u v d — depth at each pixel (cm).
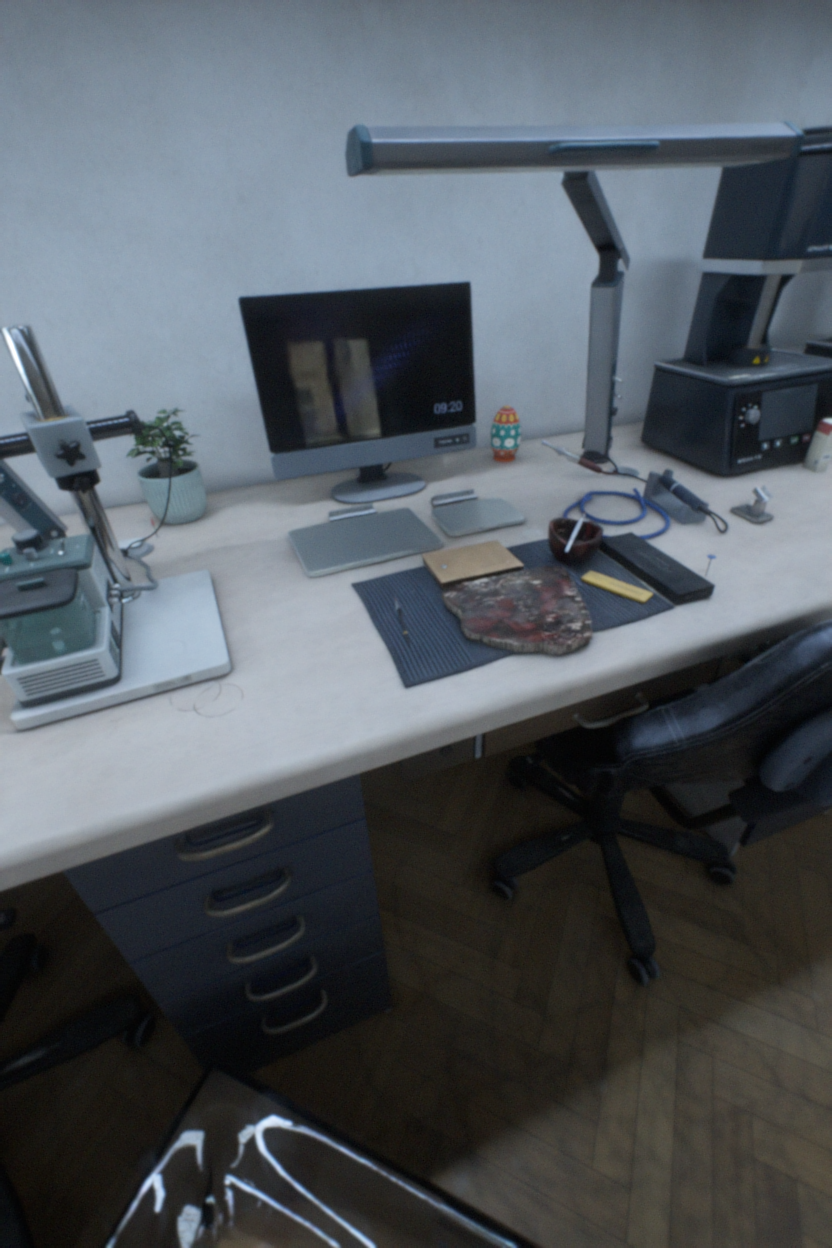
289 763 70.1
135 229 113.0
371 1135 112.5
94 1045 117.7
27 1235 96.5
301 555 112.0
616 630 90.4
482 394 158.5
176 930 81.9
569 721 93.3
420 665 83.9
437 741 76.6
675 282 162.2
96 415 127.2
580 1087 117.6
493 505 129.1
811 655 70.5
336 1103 116.6
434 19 113.0
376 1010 121.4
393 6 109.8
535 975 134.9
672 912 146.1
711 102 140.3
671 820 168.3
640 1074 119.1
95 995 134.7
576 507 129.9
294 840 80.9
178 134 108.1
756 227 124.4
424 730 74.9
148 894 76.0
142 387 127.6
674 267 159.7
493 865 148.1
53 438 80.1
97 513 88.9
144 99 104.1
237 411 137.4
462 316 126.5
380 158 70.3
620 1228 101.5
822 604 95.6
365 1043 124.9
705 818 112.3
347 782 78.5
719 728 78.6
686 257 159.4
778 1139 110.5
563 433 175.4
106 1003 133.2
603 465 151.6
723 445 136.9
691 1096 116.0
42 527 113.1
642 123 136.9
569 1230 101.4
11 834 62.9
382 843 164.8
